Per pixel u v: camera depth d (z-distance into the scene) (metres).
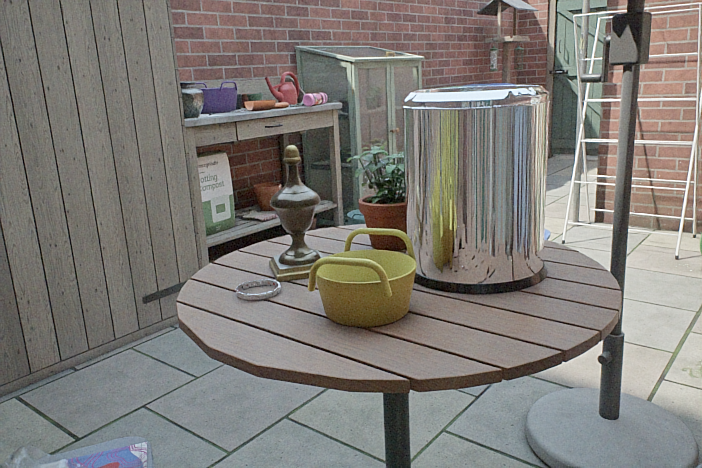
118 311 2.444
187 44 3.314
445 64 5.477
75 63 2.190
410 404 1.940
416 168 0.926
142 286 2.517
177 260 2.638
